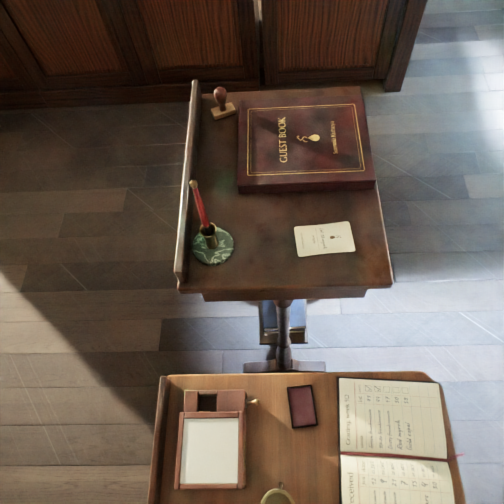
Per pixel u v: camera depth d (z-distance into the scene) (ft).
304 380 2.534
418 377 2.504
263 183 2.474
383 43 6.299
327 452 2.347
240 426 2.258
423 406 2.395
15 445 4.806
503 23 7.668
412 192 6.084
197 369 5.084
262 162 2.547
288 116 2.710
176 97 7.119
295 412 2.424
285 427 2.419
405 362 4.981
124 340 5.306
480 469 4.428
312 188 2.505
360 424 2.368
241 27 6.068
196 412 2.306
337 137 2.604
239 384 2.546
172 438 2.427
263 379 2.551
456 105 6.813
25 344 5.358
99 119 7.134
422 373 2.513
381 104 6.919
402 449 2.309
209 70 6.707
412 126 6.661
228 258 2.339
